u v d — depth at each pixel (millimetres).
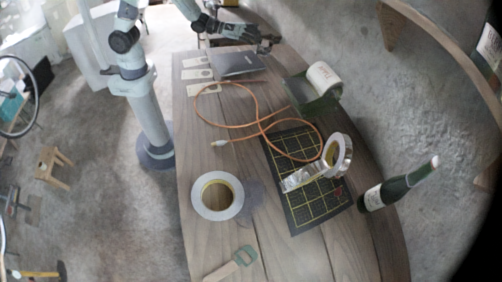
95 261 681
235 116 543
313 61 724
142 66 765
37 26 1892
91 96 1821
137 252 797
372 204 249
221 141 467
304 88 558
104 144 1385
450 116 118
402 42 260
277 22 977
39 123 1507
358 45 442
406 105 276
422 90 215
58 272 475
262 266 249
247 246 283
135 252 795
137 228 922
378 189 249
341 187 351
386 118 357
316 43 675
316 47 681
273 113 541
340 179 368
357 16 409
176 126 519
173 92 620
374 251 190
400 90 296
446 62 121
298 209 333
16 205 572
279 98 594
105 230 873
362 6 372
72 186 1069
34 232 663
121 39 622
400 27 241
